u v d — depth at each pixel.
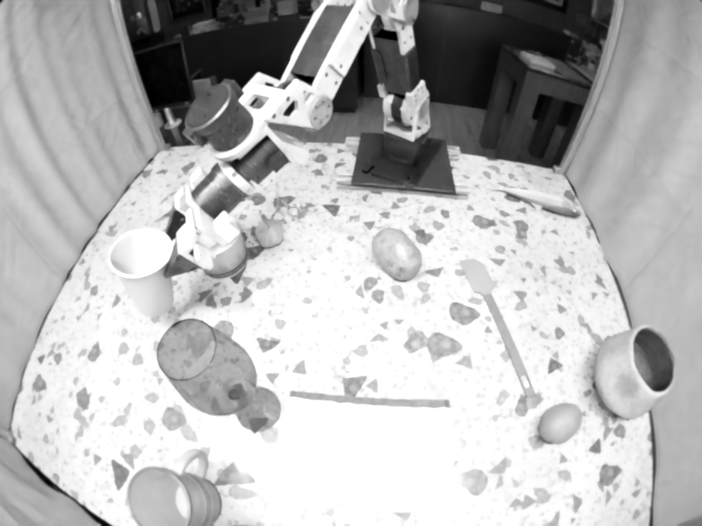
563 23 2.898
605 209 0.587
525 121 1.723
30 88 0.333
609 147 0.540
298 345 0.475
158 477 0.286
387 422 0.381
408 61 0.449
